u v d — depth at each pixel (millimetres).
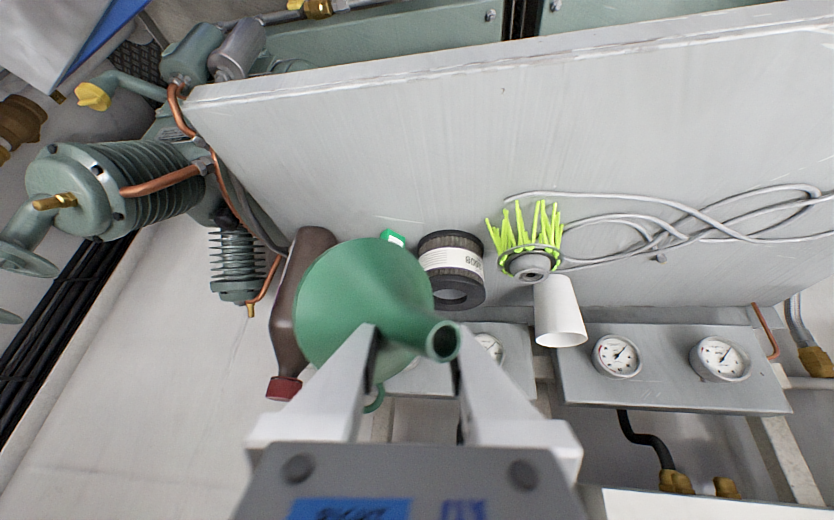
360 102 296
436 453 74
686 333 524
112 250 1072
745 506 337
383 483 68
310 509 62
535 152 328
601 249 460
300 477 67
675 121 288
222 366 855
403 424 708
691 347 512
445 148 332
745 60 243
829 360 594
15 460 803
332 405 103
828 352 644
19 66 419
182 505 700
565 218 410
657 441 461
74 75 905
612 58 249
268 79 316
